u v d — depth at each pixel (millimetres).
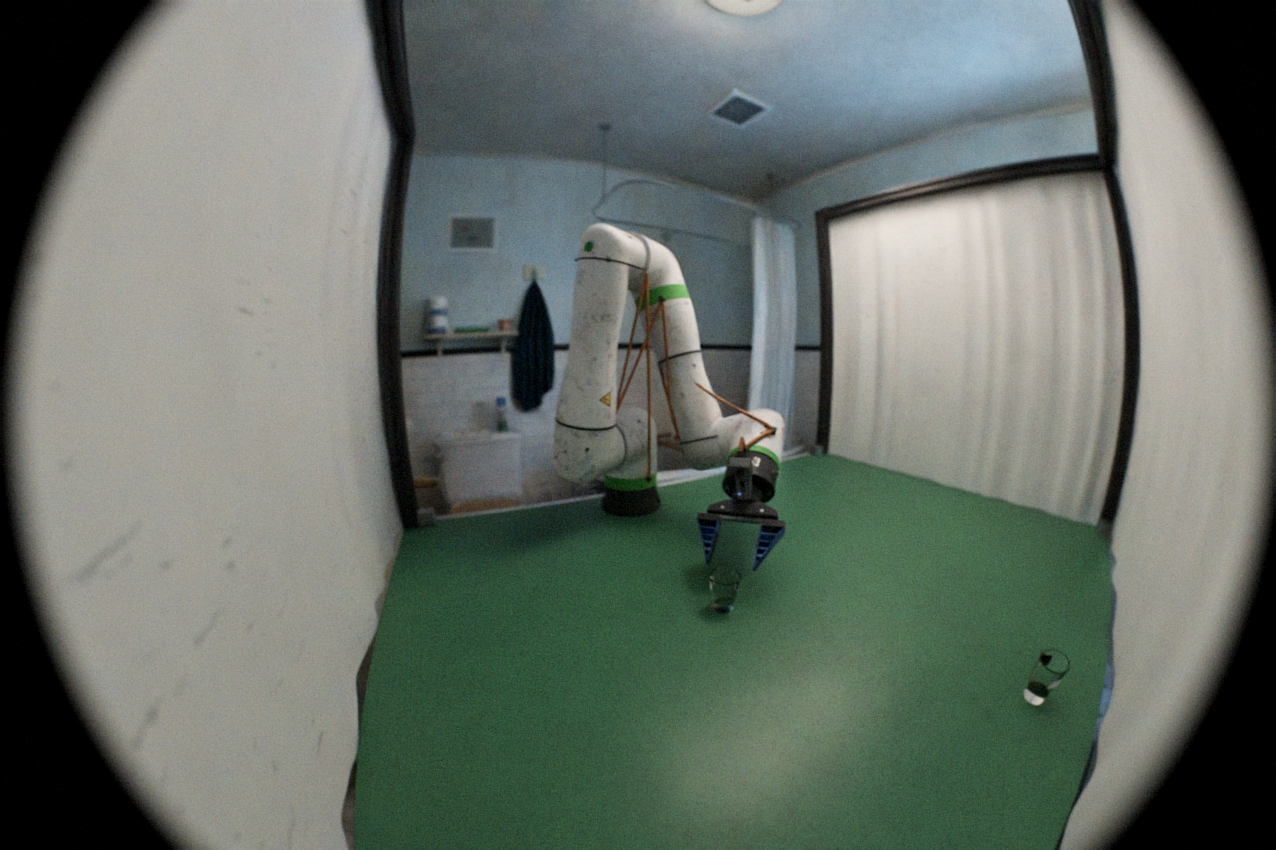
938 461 977
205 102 73
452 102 1266
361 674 697
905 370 1073
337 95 276
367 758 211
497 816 191
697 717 327
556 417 738
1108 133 213
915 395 1045
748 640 452
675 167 2193
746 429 706
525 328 2036
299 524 291
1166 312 183
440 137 1545
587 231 643
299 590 244
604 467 760
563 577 625
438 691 335
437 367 1893
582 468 727
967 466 881
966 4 424
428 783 208
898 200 955
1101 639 205
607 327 683
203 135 87
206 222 122
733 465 584
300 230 287
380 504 617
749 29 906
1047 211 530
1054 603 330
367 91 376
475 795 209
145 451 85
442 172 1721
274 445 257
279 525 237
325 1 137
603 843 177
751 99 1361
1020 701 208
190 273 118
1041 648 264
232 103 101
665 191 2361
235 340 182
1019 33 398
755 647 436
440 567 622
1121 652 148
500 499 1827
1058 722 147
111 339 55
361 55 289
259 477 213
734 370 2796
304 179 267
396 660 369
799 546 706
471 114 1401
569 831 187
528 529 813
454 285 1879
